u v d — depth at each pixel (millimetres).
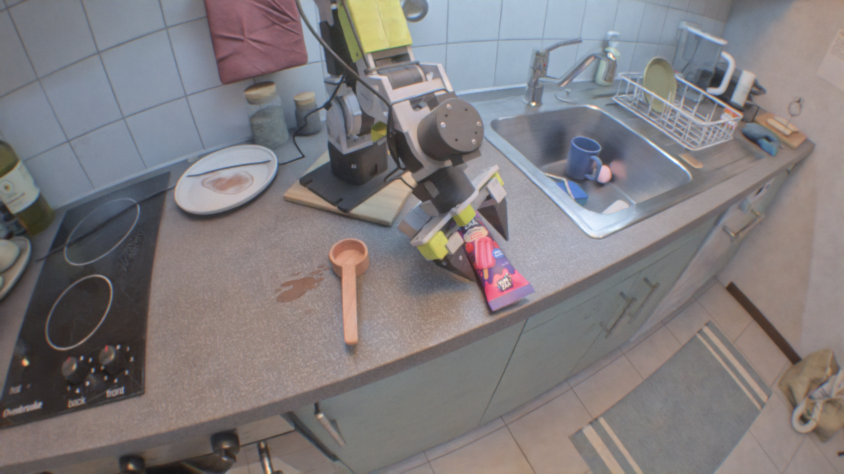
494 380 750
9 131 435
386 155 597
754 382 1160
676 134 796
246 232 534
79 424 287
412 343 408
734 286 1499
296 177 637
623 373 1276
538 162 951
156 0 468
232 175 635
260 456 452
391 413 626
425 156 377
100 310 403
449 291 462
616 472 995
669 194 620
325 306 442
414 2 668
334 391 386
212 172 644
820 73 837
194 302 435
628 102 955
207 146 711
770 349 1270
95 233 518
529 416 1177
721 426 1050
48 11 365
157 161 670
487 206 480
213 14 491
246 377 366
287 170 653
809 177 1013
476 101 876
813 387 986
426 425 782
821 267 1025
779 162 781
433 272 484
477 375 674
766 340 1309
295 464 568
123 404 318
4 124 421
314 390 366
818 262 1037
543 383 1015
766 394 1108
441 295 457
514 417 1177
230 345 394
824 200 967
